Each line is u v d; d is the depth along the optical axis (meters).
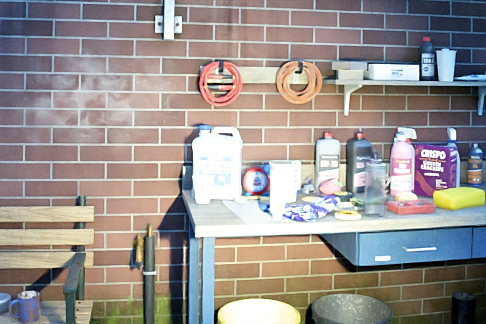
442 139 2.632
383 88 2.586
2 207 2.232
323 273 2.529
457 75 2.649
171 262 2.418
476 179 2.537
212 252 1.884
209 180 2.142
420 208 2.015
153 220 2.409
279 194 1.887
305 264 2.516
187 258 2.430
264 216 1.958
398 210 1.999
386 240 1.986
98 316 2.364
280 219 1.902
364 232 1.985
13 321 1.997
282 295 2.497
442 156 2.257
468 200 2.095
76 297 2.351
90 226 2.365
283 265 2.499
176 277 2.421
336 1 2.554
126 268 2.387
